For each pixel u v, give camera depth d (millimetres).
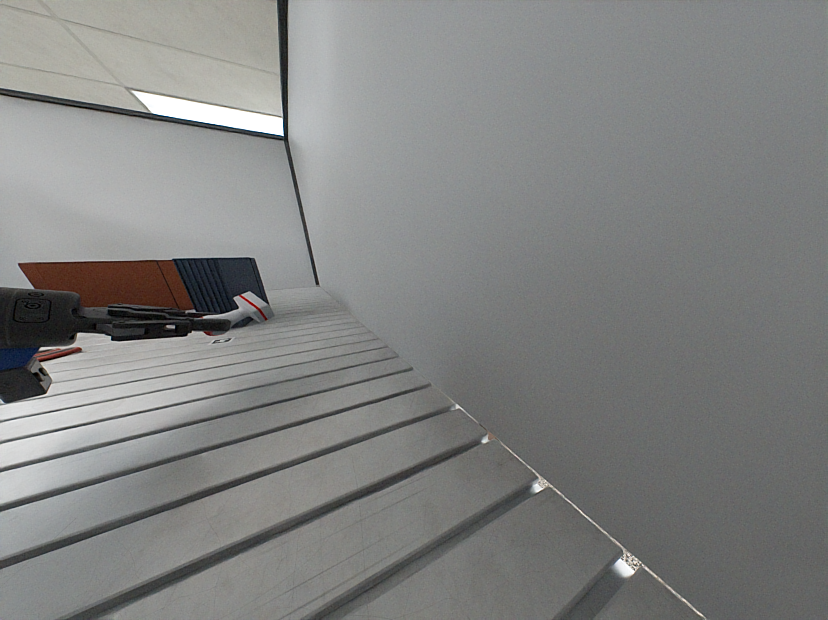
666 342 109
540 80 130
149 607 129
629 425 130
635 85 99
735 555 105
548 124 131
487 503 178
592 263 128
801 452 84
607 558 144
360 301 633
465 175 195
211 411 295
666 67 91
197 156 1154
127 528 167
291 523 172
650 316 112
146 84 1855
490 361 221
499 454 221
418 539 156
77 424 279
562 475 178
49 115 941
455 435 246
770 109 74
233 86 1900
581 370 147
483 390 241
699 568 117
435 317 294
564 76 120
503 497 182
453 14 170
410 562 151
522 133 145
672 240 100
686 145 91
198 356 467
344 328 629
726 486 102
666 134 95
